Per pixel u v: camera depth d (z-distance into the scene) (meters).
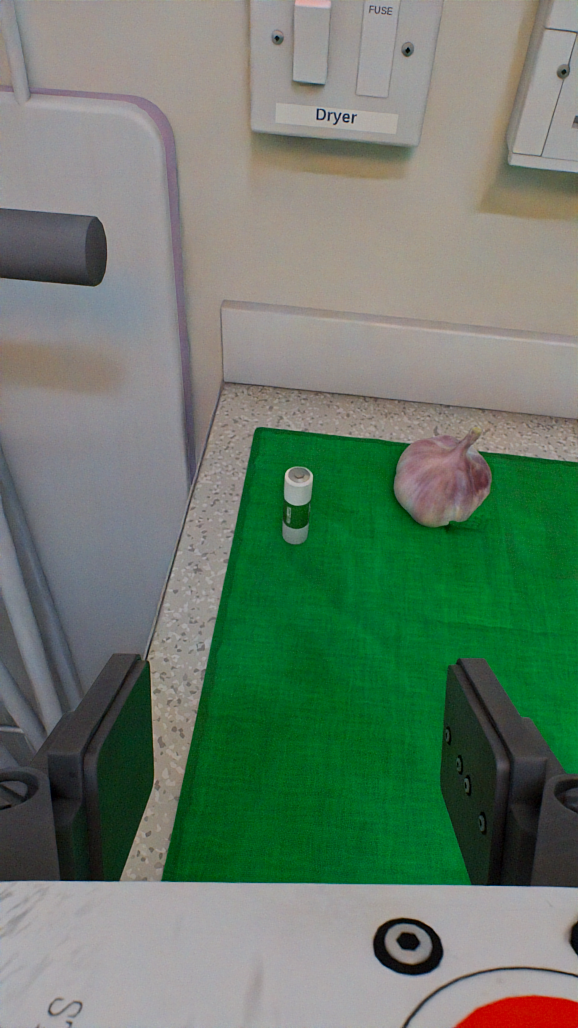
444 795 0.140
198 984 0.056
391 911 0.066
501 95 0.336
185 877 0.267
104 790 0.107
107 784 0.109
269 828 0.282
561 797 0.099
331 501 0.406
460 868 0.276
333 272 0.418
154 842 0.277
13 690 0.588
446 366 0.447
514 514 0.407
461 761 0.126
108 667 0.130
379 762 0.303
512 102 0.338
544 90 0.304
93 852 0.106
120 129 0.337
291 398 0.468
